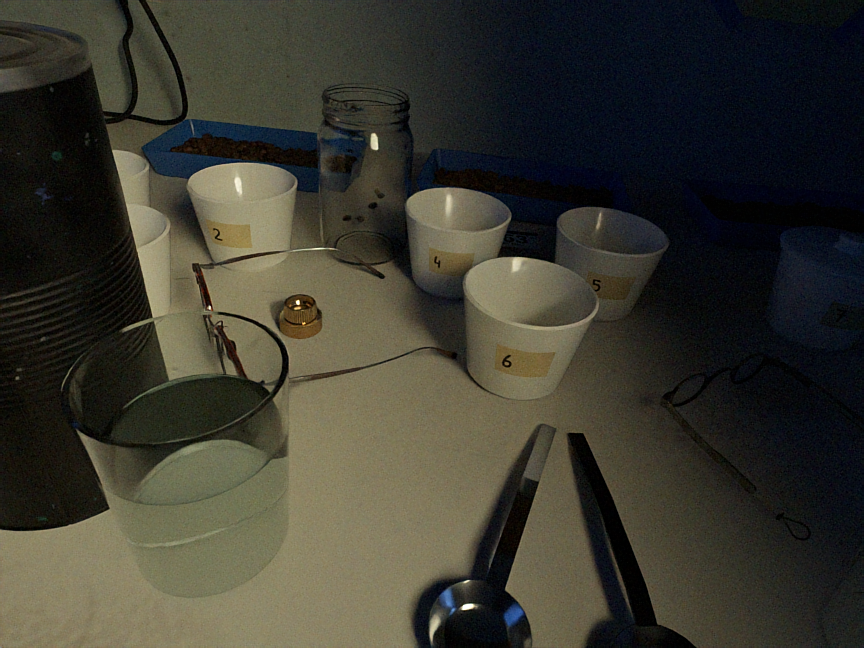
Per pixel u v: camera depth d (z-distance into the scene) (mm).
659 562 280
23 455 242
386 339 409
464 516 292
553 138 730
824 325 426
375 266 495
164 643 231
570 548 282
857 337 432
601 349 421
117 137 702
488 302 394
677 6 637
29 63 189
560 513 298
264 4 683
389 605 251
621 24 652
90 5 706
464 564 270
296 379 314
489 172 657
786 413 379
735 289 513
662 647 241
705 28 645
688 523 300
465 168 676
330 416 342
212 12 694
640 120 707
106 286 235
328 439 327
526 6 653
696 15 639
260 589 252
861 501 323
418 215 473
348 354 392
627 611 258
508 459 326
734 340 445
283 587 254
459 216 491
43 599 242
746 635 254
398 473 311
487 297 391
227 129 686
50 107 193
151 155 595
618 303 435
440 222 491
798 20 630
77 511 269
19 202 195
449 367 389
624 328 447
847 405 391
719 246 586
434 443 331
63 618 236
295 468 308
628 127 713
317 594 252
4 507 257
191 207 560
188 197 575
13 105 183
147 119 750
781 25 636
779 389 399
